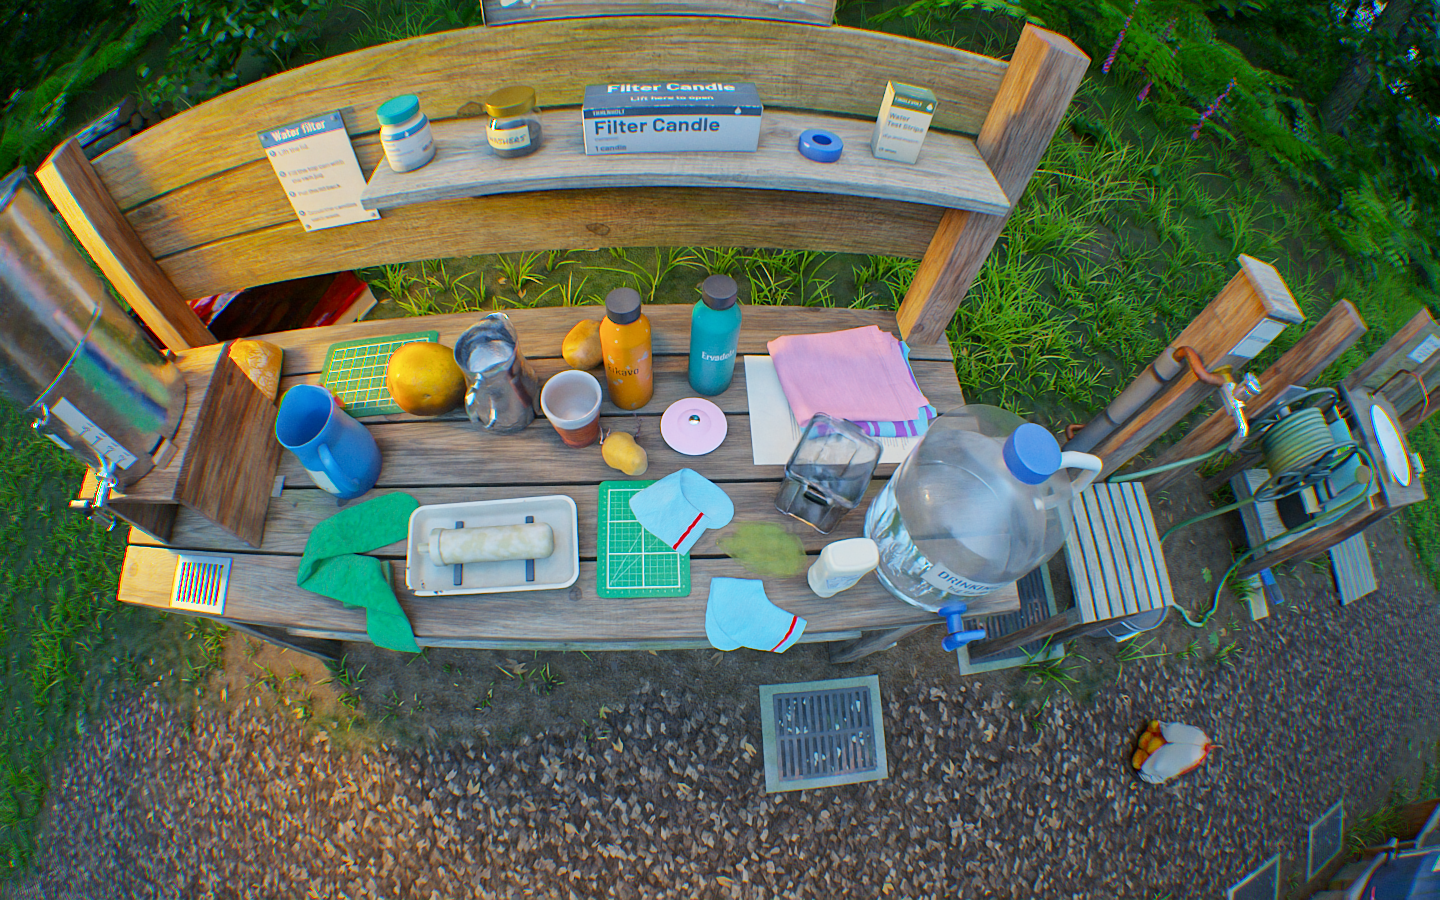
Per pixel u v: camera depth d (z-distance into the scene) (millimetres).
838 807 1379
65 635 1215
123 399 476
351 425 758
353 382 913
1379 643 1643
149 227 614
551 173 583
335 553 757
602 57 581
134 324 498
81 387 400
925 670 1560
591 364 917
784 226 866
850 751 1445
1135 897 1224
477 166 586
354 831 1207
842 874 1294
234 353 815
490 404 817
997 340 2135
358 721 1352
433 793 1296
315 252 787
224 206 643
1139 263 2401
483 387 786
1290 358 1045
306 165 625
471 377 764
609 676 1493
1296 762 1399
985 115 660
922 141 611
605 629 778
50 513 1387
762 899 1253
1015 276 2171
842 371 975
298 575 737
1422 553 1935
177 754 1176
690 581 815
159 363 550
